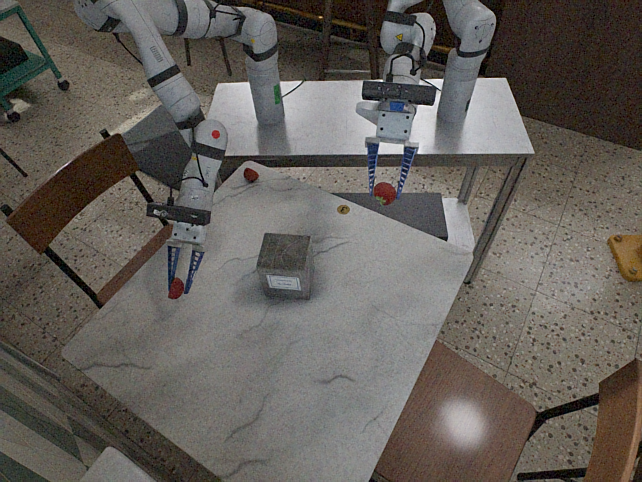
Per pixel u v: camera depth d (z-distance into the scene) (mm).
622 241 1856
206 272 1028
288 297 969
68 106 2729
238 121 1354
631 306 1705
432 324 918
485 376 1130
